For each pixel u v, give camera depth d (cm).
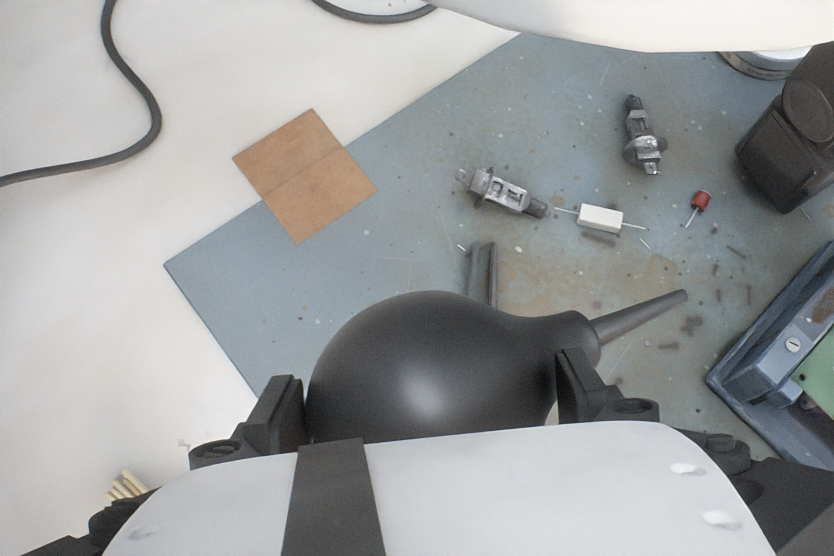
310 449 16.5
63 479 40.7
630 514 12.8
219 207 45.6
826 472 17.9
